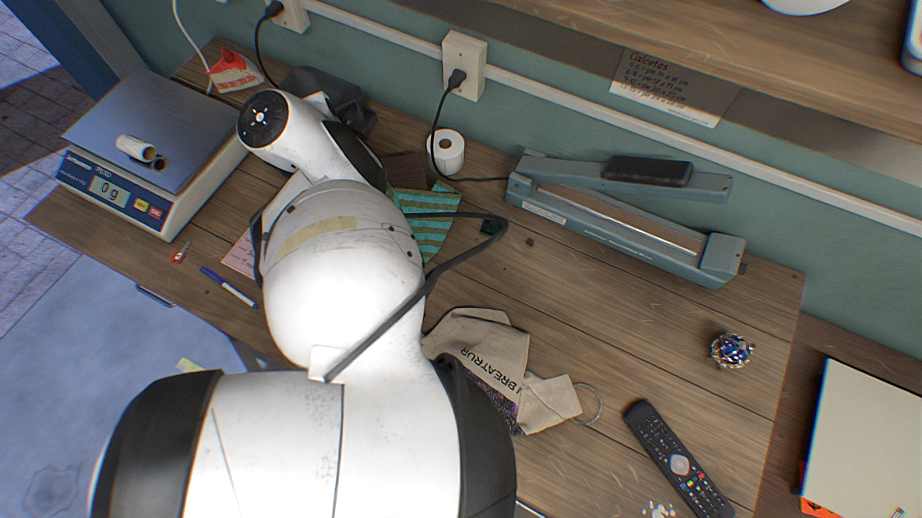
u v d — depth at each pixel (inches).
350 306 10.35
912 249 30.71
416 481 9.59
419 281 11.65
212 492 8.50
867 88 16.32
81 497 61.60
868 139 26.31
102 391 67.25
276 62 46.43
